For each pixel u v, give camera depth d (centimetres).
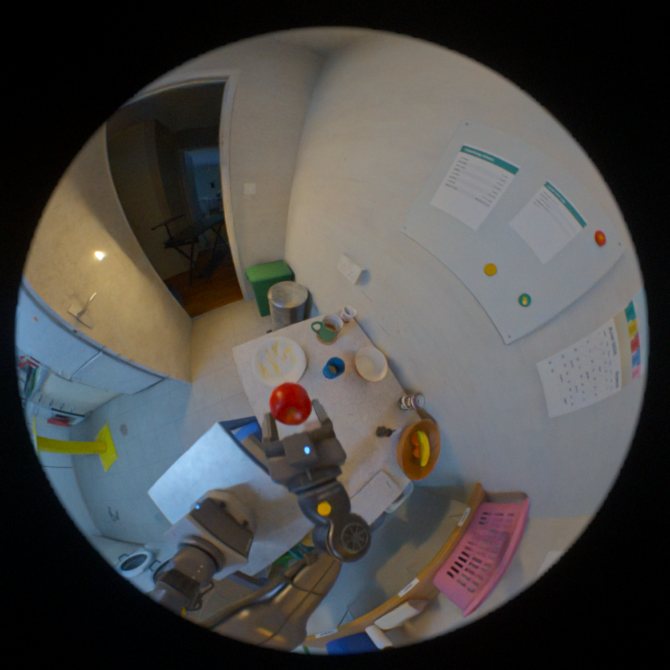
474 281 20.3
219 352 102.5
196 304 115.3
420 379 46.7
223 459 25.6
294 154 37.1
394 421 45.4
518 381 14.7
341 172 31.1
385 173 21.6
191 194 76.0
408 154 12.8
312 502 7.0
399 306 44.8
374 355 54.0
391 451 38.5
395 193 24.3
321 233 61.4
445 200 15.5
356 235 45.3
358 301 62.1
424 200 19.5
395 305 46.1
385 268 42.7
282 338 48.6
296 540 14.7
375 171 23.0
